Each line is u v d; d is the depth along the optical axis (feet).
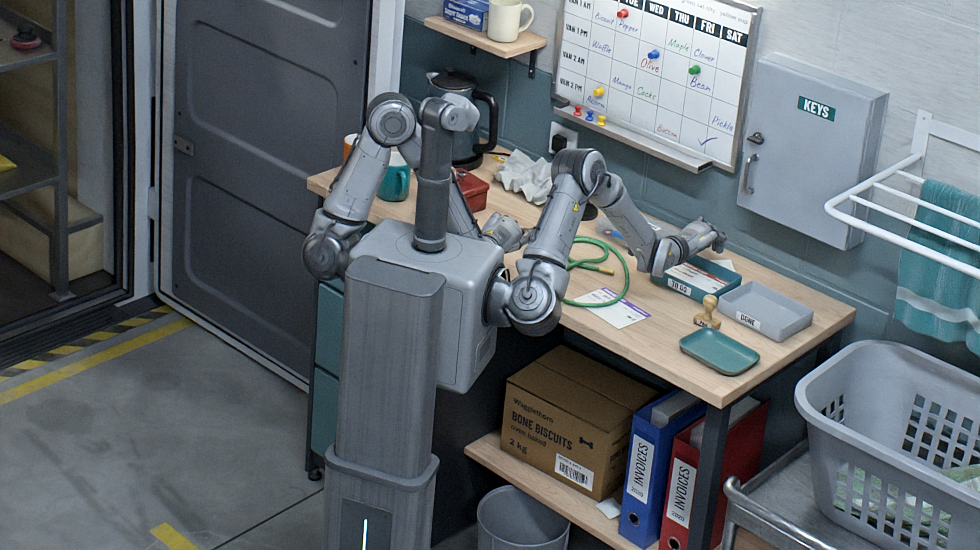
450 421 12.139
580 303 10.720
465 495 12.596
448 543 12.659
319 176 12.318
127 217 15.680
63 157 15.209
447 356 9.423
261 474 13.299
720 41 11.371
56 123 15.077
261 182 14.185
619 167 12.333
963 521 8.894
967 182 10.292
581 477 11.906
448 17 12.754
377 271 9.131
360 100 13.057
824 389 9.846
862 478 9.910
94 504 12.744
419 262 9.395
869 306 10.999
